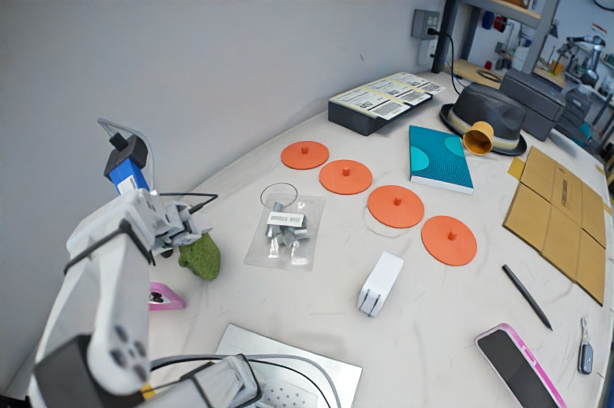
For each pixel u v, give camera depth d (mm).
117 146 171
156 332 304
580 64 1956
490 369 289
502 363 269
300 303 337
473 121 540
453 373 289
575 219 434
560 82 1379
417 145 508
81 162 242
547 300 340
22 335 229
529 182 485
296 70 464
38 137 162
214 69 332
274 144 522
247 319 323
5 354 193
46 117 159
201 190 448
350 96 537
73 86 169
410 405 270
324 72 526
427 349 307
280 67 429
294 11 347
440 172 462
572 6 1388
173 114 330
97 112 223
